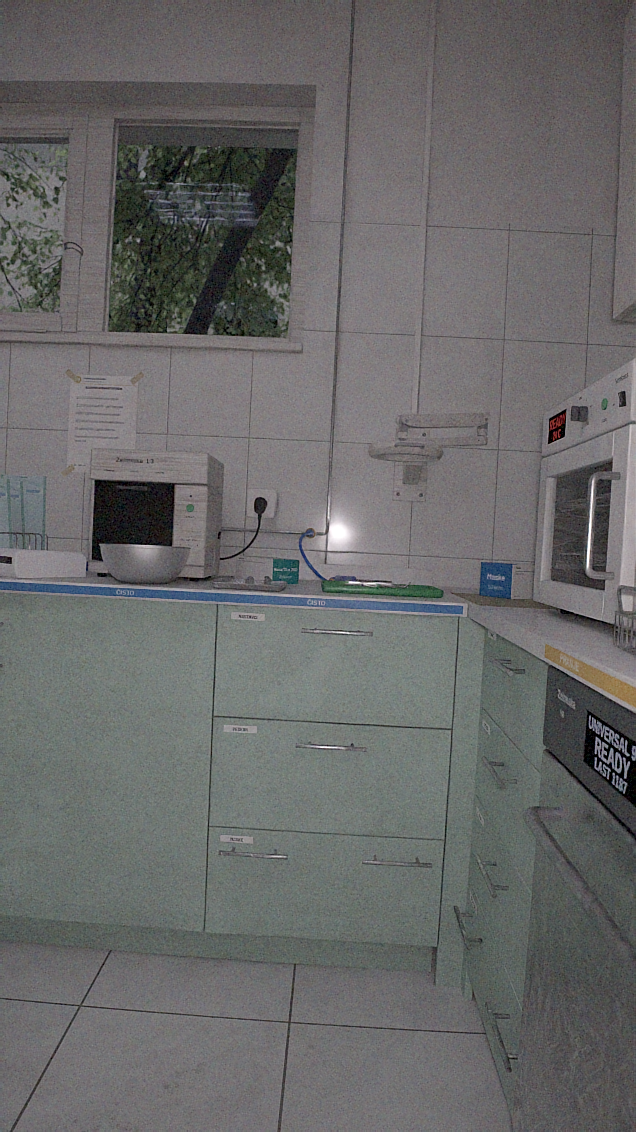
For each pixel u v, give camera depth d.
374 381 2.106
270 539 2.133
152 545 1.758
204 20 2.085
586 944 0.764
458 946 1.601
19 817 1.611
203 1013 1.471
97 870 1.610
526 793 1.146
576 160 2.070
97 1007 1.469
